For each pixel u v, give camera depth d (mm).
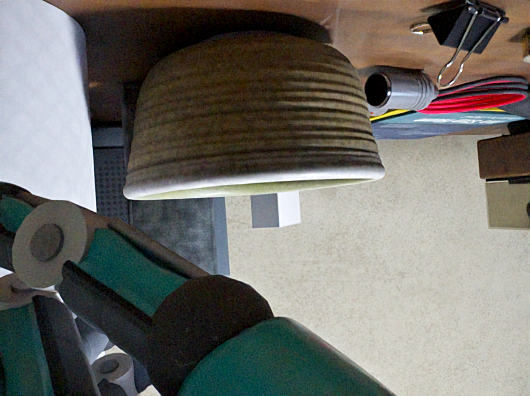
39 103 176
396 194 740
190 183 193
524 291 829
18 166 168
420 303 748
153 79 219
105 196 423
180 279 55
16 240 61
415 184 754
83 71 209
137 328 52
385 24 234
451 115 496
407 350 735
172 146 201
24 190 72
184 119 201
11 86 167
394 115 488
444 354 760
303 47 209
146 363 52
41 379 55
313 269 682
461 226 785
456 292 775
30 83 174
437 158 773
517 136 607
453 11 214
